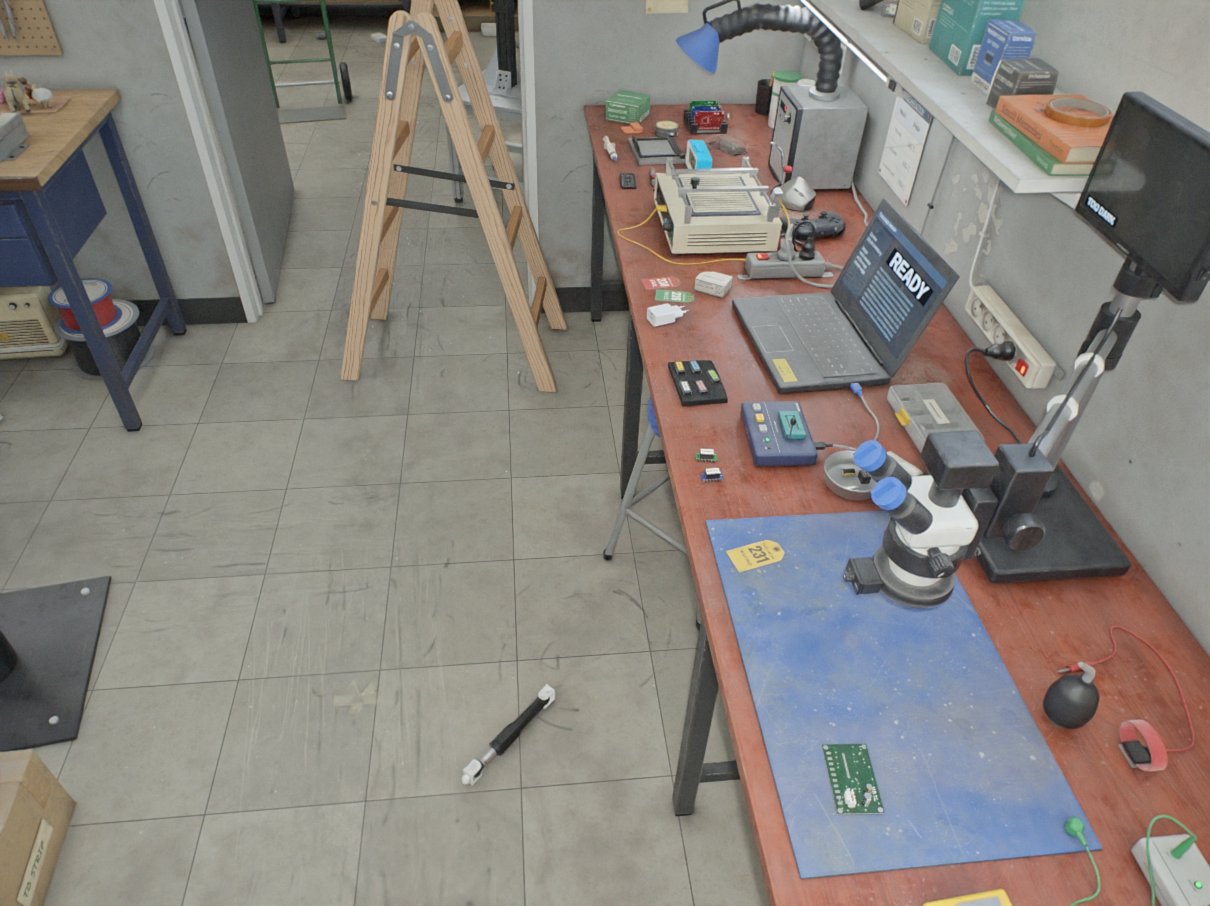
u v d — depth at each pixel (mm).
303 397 2842
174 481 2526
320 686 2020
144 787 1824
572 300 3245
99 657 2064
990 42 1418
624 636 2151
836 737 1085
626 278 1939
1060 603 1262
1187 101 1196
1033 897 947
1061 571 1273
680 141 2552
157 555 2310
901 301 1646
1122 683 1161
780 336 1743
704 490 1423
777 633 1204
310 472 2571
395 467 2597
